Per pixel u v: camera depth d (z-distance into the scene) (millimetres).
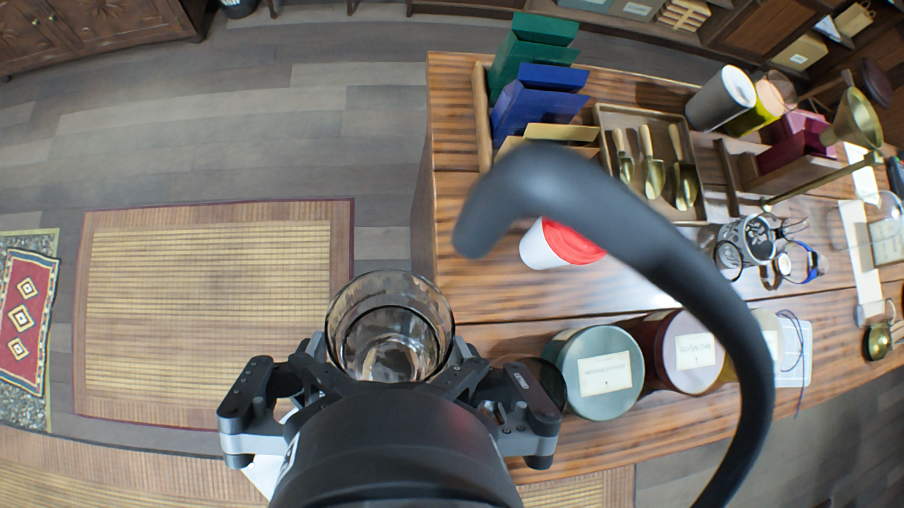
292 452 101
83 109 1442
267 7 1646
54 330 1243
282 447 136
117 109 1462
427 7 1679
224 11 1572
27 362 1188
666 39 1777
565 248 416
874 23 1357
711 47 1783
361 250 1466
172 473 1205
